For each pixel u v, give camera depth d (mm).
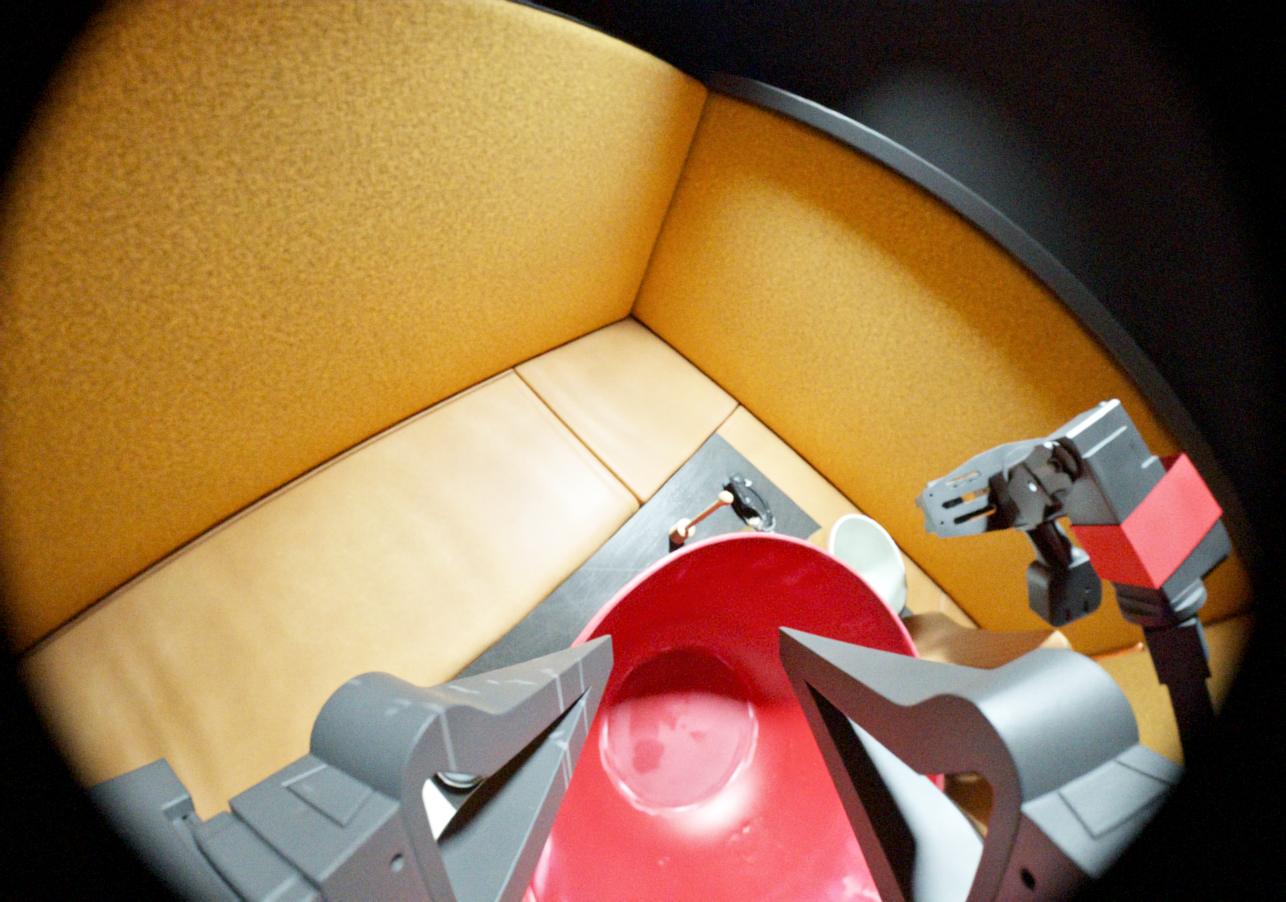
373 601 423
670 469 762
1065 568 117
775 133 558
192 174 153
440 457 619
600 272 792
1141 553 64
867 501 802
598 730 201
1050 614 118
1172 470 62
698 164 696
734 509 384
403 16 198
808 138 525
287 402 385
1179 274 195
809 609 228
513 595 502
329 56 181
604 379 892
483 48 277
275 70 155
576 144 476
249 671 282
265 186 215
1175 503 58
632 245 807
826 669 53
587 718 66
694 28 586
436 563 497
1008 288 404
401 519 521
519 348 773
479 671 215
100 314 133
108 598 208
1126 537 71
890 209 492
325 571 419
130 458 207
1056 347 372
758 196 649
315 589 396
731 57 584
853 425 744
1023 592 533
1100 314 282
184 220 168
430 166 342
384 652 382
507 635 239
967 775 160
